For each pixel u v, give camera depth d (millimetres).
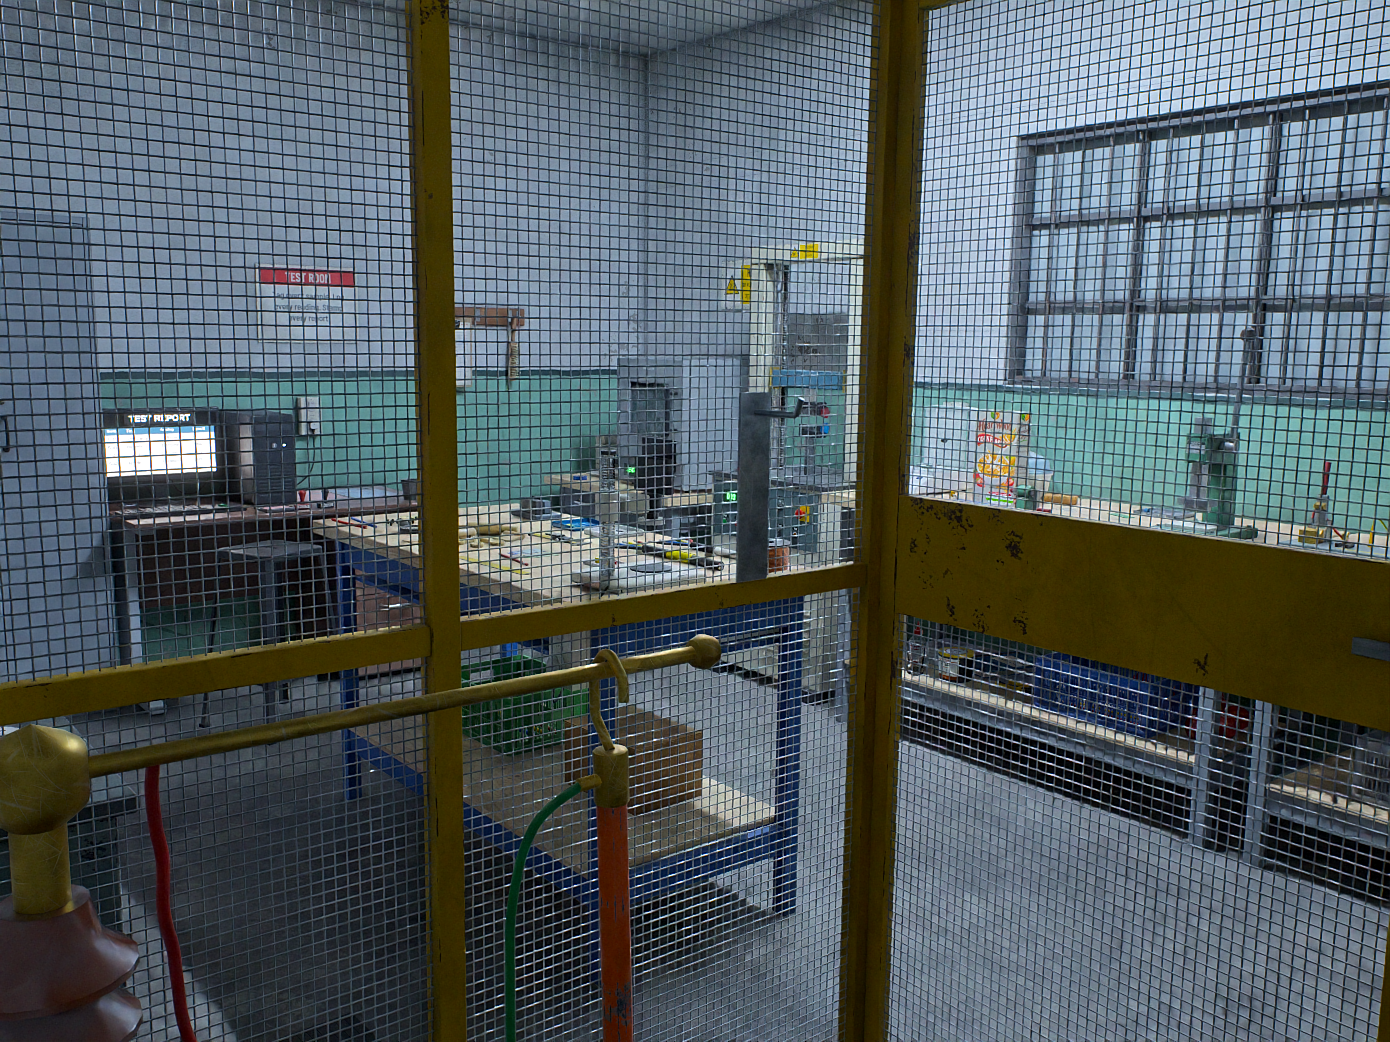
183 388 5024
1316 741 3834
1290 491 3828
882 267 1993
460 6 5304
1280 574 1539
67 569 4472
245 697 4821
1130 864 3381
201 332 5039
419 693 4899
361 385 5488
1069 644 1791
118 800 1382
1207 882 3277
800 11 5309
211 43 4922
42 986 732
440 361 1534
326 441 5422
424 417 1543
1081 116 4286
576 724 3193
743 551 1886
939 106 4765
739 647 2896
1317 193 3747
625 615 1769
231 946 2870
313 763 4090
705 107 5856
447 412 1549
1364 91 3595
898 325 1995
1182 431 4091
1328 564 1493
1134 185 4245
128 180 4800
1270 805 3326
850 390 4778
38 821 730
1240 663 1590
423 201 1495
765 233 5603
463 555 3111
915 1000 2670
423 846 3437
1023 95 4464
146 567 4869
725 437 5438
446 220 1514
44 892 749
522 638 1667
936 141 4791
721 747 4296
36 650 4445
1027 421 4139
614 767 1009
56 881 754
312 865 3308
